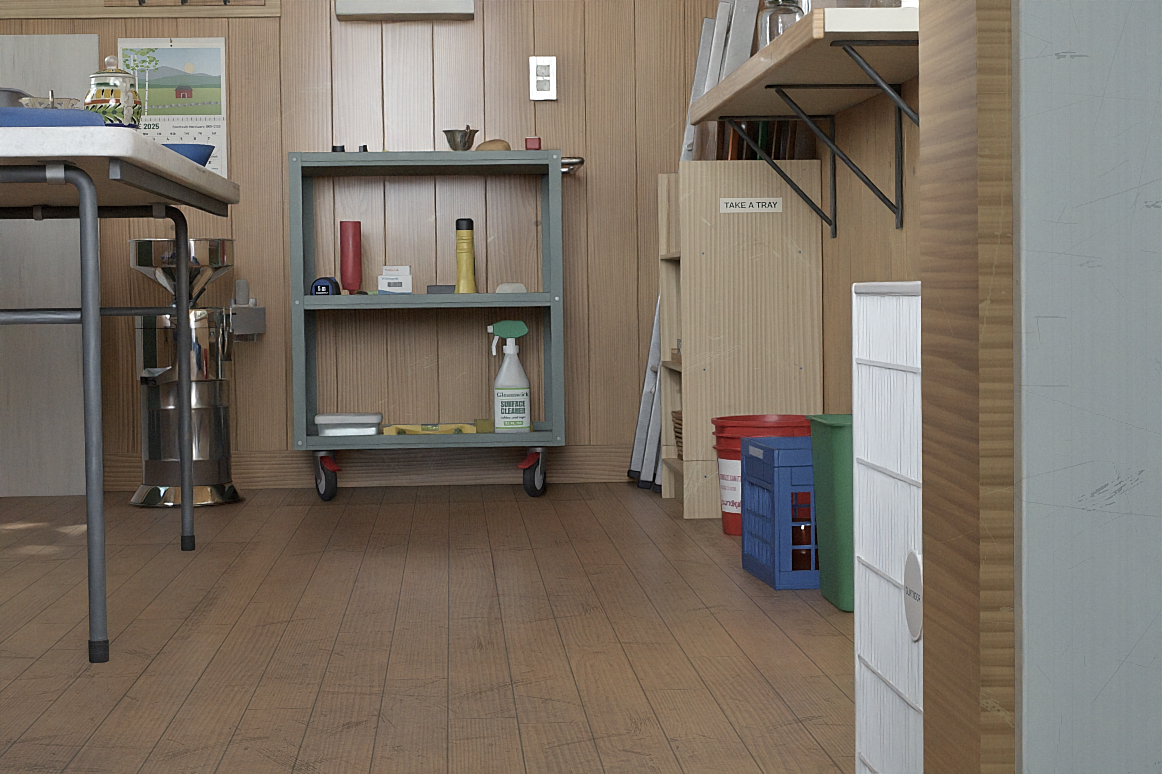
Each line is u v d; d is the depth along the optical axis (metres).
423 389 5.624
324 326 5.600
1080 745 0.967
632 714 2.530
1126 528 0.964
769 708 2.555
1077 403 0.960
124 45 5.532
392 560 4.036
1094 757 0.967
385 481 5.616
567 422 5.652
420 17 5.527
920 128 1.084
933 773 1.077
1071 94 0.954
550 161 5.159
